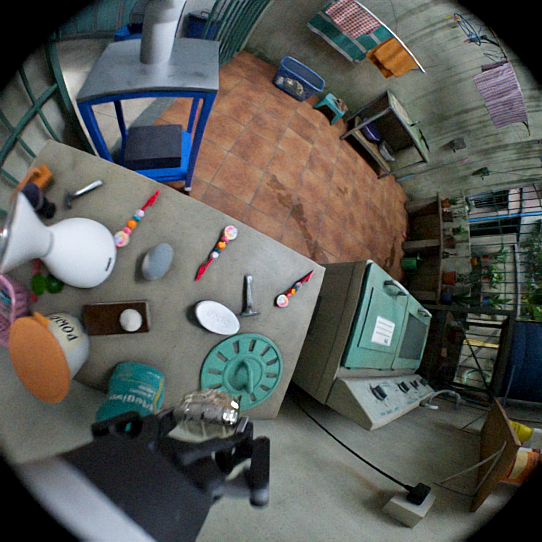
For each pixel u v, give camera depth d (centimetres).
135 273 29.5
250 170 121.6
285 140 136.2
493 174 116.3
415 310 72.4
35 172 12.8
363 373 55.0
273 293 43.3
